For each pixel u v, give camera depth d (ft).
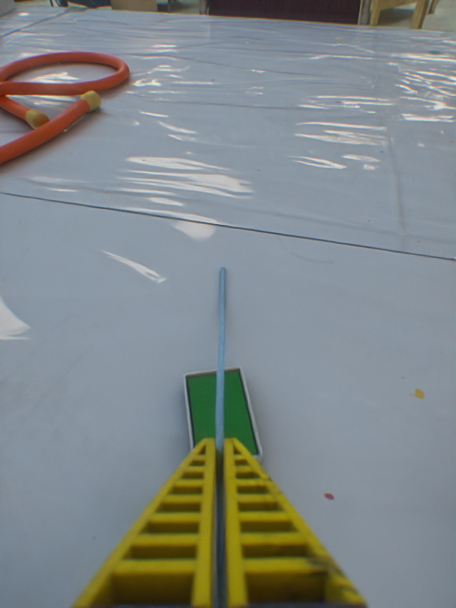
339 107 1.523
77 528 0.487
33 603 0.434
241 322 0.735
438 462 0.552
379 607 0.436
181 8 15.707
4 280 0.806
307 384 0.643
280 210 1.001
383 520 0.499
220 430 0.452
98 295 0.779
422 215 0.995
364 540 0.482
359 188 1.086
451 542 0.482
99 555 0.467
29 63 1.802
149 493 0.518
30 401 0.612
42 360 0.668
